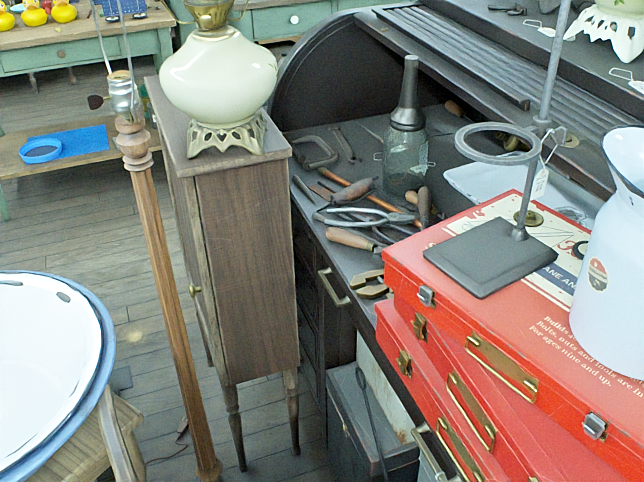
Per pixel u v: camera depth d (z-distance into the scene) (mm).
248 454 1647
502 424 643
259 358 1362
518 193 905
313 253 1314
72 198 2734
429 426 831
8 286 982
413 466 1305
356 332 1420
